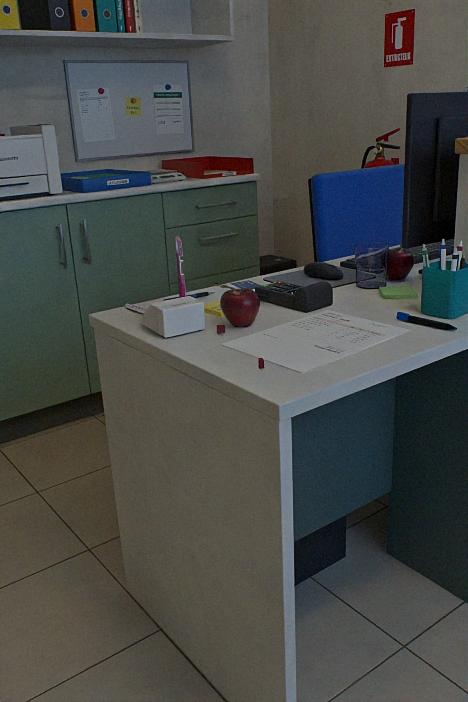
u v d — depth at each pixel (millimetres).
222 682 1364
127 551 1631
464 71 2431
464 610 1577
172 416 1255
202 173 2691
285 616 1102
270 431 1001
